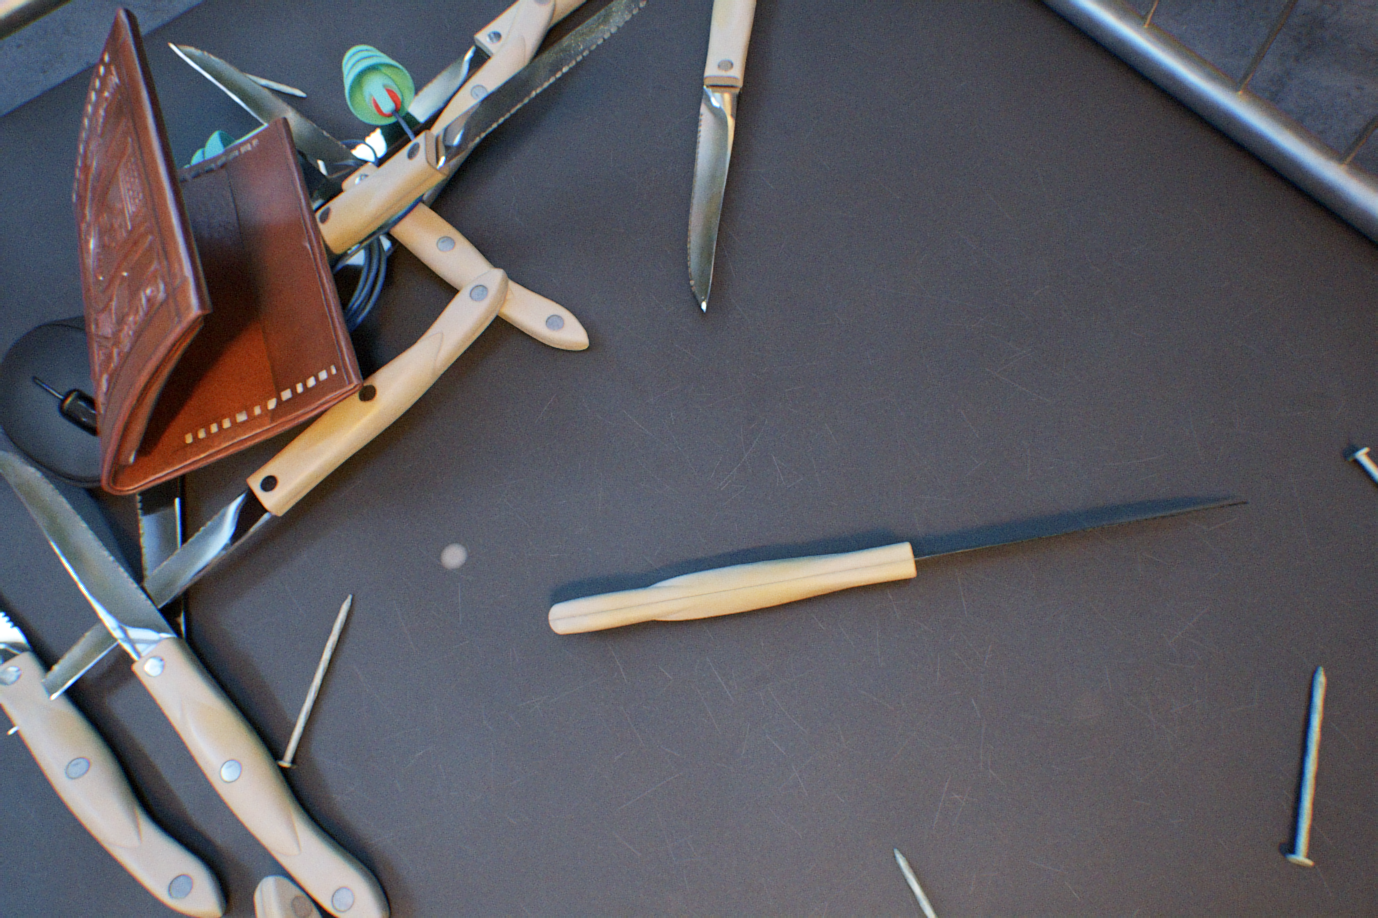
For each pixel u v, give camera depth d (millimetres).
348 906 300
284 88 456
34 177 454
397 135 435
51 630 361
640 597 323
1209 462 340
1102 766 304
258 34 477
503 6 467
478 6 469
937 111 414
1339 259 366
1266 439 341
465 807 320
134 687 348
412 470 372
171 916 315
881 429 358
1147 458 343
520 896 307
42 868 326
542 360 385
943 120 412
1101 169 394
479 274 381
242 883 317
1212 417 347
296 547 364
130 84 325
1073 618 323
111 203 325
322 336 338
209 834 325
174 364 286
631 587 344
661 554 348
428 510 364
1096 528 316
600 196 415
